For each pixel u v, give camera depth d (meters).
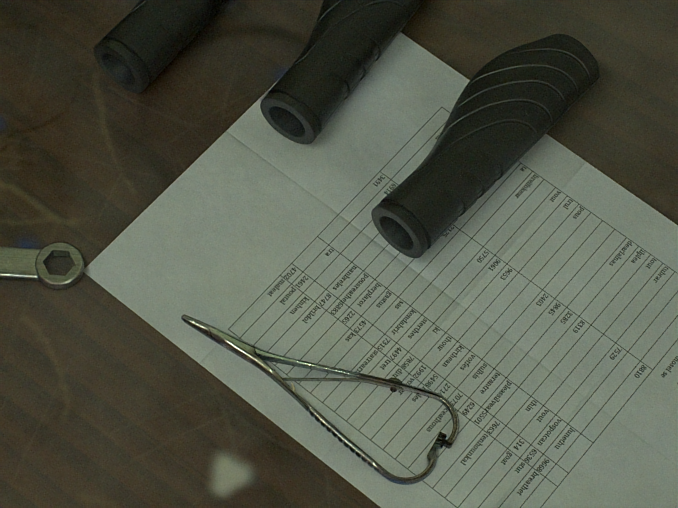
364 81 0.900
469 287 0.848
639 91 0.906
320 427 0.810
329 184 0.871
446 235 0.860
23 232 0.852
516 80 0.865
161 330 0.830
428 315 0.840
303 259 0.851
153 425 0.808
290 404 0.815
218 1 0.894
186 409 0.812
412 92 0.898
